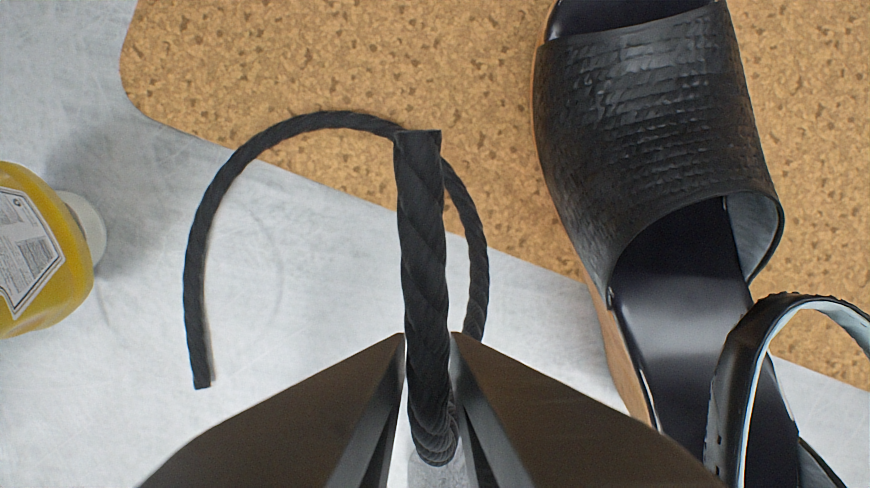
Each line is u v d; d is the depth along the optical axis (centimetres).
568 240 33.8
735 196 28.4
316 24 32.5
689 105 24.7
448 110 33.3
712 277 27.9
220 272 34.2
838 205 34.6
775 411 26.4
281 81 32.8
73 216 31.8
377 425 11.1
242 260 34.1
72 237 29.4
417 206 12.0
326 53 32.7
